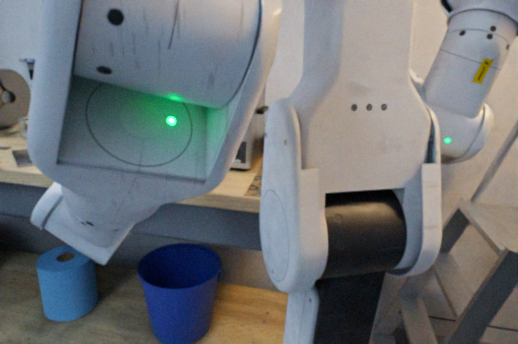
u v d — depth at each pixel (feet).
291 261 1.488
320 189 1.530
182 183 0.831
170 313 3.921
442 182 4.449
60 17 0.574
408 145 1.603
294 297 1.971
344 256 1.569
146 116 0.832
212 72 0.707
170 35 0.643
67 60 0.608
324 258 1.545
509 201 4.368
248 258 5.275
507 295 2.979
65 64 0.611
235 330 4.402
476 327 3.091
